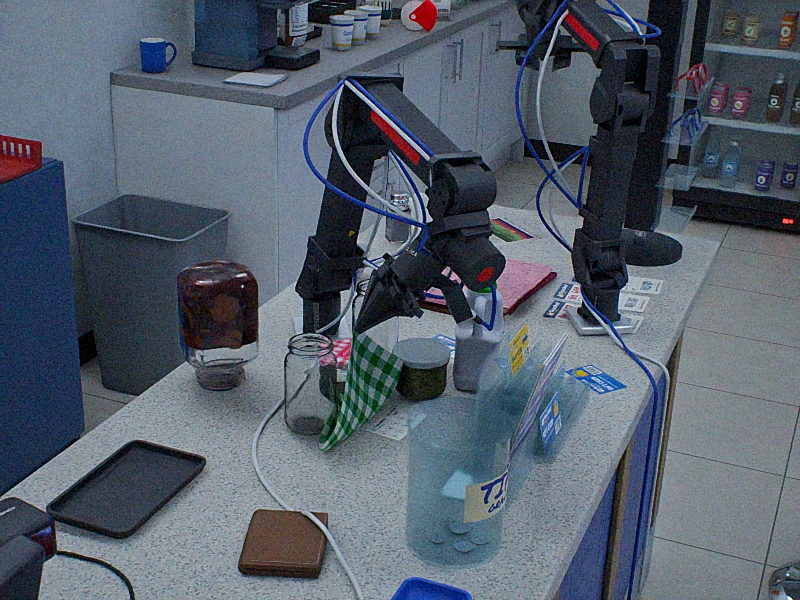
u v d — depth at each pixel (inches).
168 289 133.35
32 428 119.29
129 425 63.61
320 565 52.12
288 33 156.41
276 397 67.13
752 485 128.47
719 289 180.51
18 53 128.17
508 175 231.64
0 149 114.84
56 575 51.34
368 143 66.03
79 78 138.72
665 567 114.08
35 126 132.97
